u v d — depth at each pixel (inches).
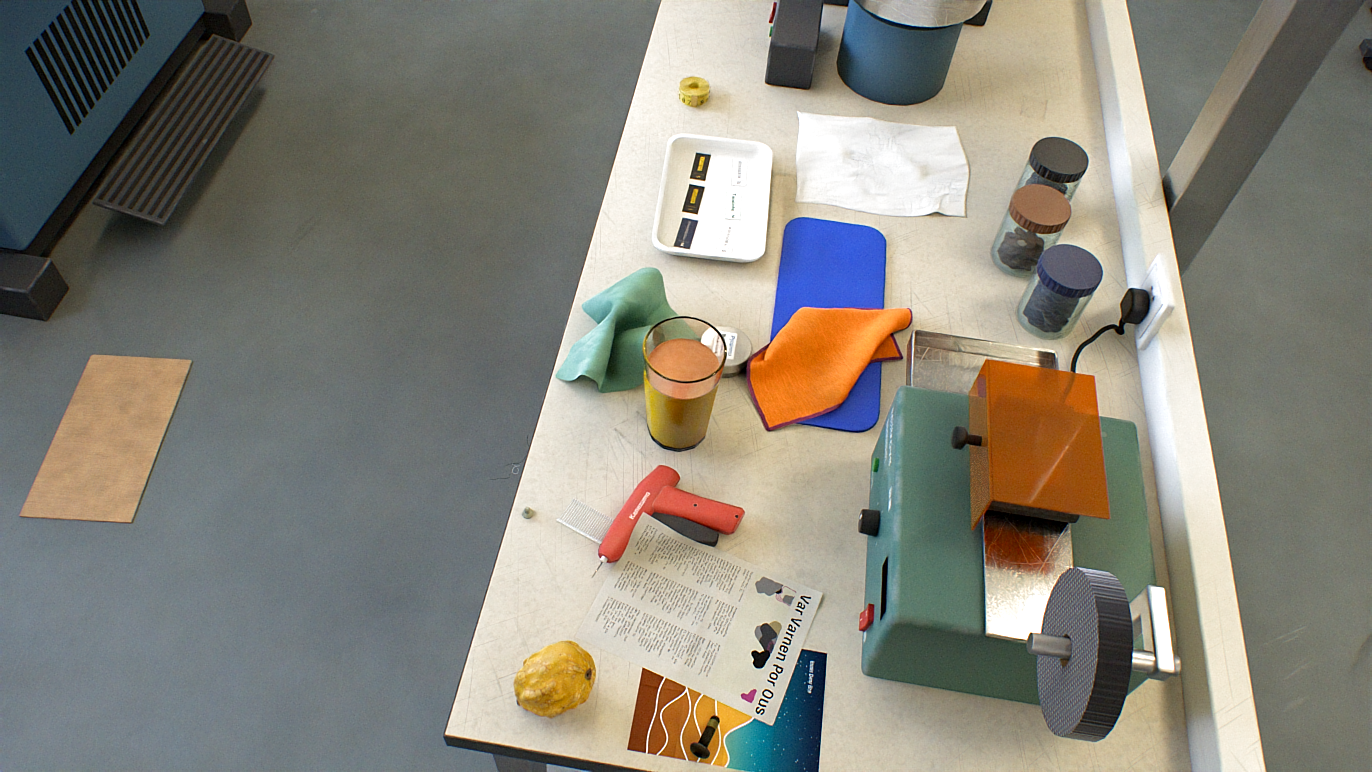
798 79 59.49
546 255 92.56
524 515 42.11
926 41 56.24
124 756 64.43
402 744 66.06
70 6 84.50
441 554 74.25
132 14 92.80
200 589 71.56
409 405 81.89
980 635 34.06
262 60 100.20
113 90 91.99
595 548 41.50
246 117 101.32
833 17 64.65
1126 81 58.89
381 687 68.21
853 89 60.20
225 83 97.19
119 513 74.52
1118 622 27.31
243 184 95.70
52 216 87.68
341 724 66.59
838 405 45.98
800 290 50.41
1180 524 41.80
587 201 97.04
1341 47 120.11
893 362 48.22
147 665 68.06
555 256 92.55
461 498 77.10
